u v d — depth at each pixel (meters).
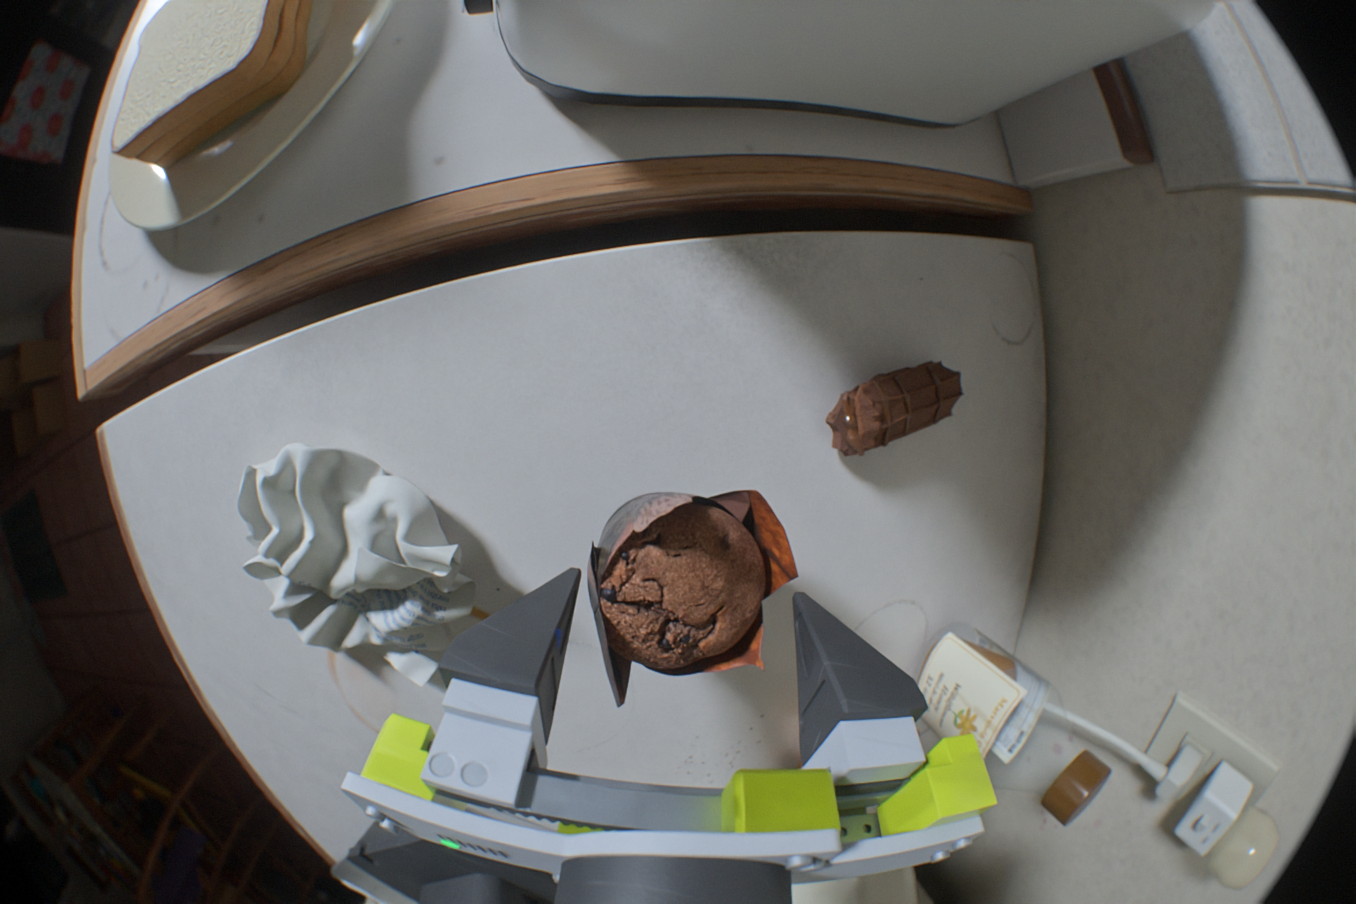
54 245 0.381
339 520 0.162
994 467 0.233
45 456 0.678
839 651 0.122
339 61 0.113
